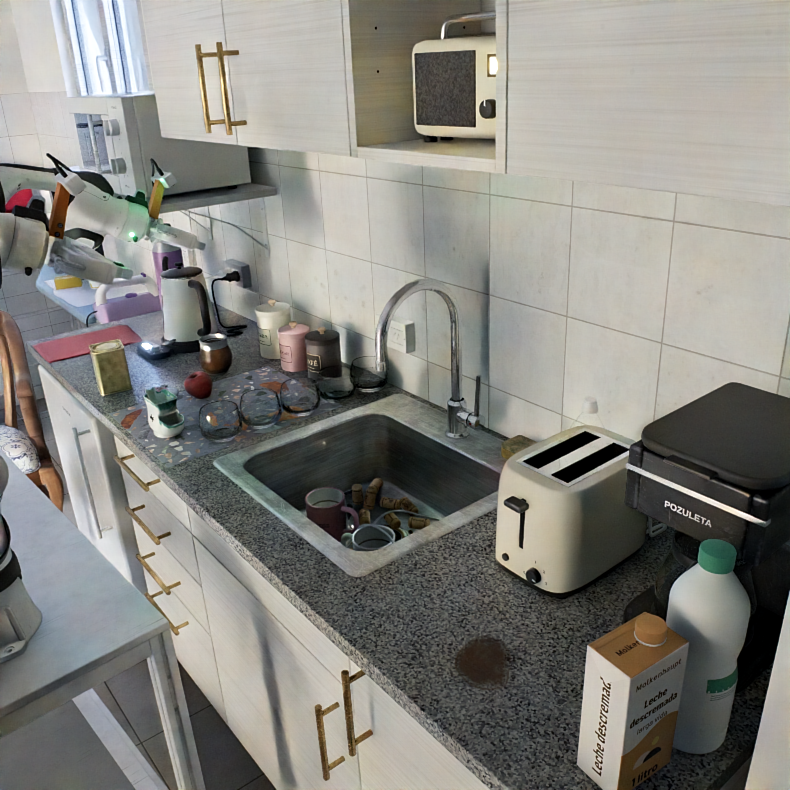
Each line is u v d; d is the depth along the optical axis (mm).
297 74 1292
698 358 1190
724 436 894
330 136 1267
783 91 686
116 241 3272
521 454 1158
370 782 1239
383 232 1745
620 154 841
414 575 1185
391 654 1027
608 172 861
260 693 1569
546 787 826
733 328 1128
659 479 899
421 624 1080
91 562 1469
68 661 1219
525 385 1518
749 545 826
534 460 1157
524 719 915
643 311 1247
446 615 1096
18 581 1267
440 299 1652
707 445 876
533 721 912
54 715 1778
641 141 816
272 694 1508
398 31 1203
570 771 844
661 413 1276
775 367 1093
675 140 785
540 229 1372
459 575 1180
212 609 1668
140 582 2144
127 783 1598
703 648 792
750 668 922
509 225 1429
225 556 1491
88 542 1533
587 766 833
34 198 1202
